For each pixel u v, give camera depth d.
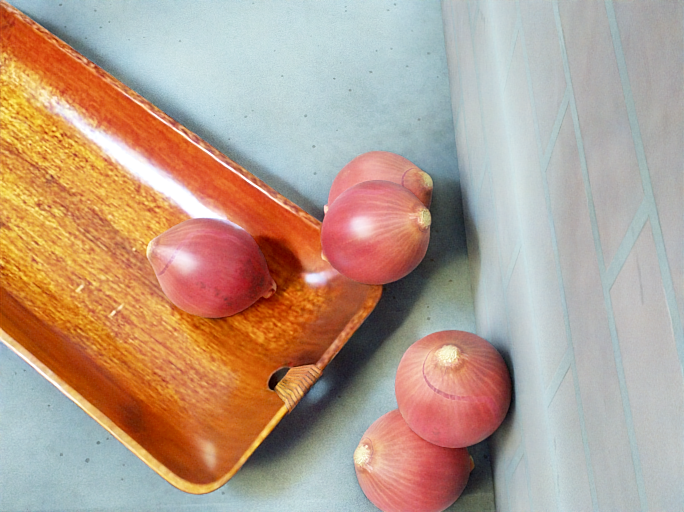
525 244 0.575
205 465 0.674
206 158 0.780
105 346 0.735
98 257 0.773
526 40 0.557
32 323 0.729
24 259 0.770
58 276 0.765
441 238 0.798
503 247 0.642
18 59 0.842
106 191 0.801
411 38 0.892
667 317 0.346
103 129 0.814
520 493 0.610
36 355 0.699
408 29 0.897
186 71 0.871
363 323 0.762
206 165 0.781
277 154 0.832
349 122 0.849
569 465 0.488
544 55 0.516
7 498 0.696
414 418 0.611
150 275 0.767
